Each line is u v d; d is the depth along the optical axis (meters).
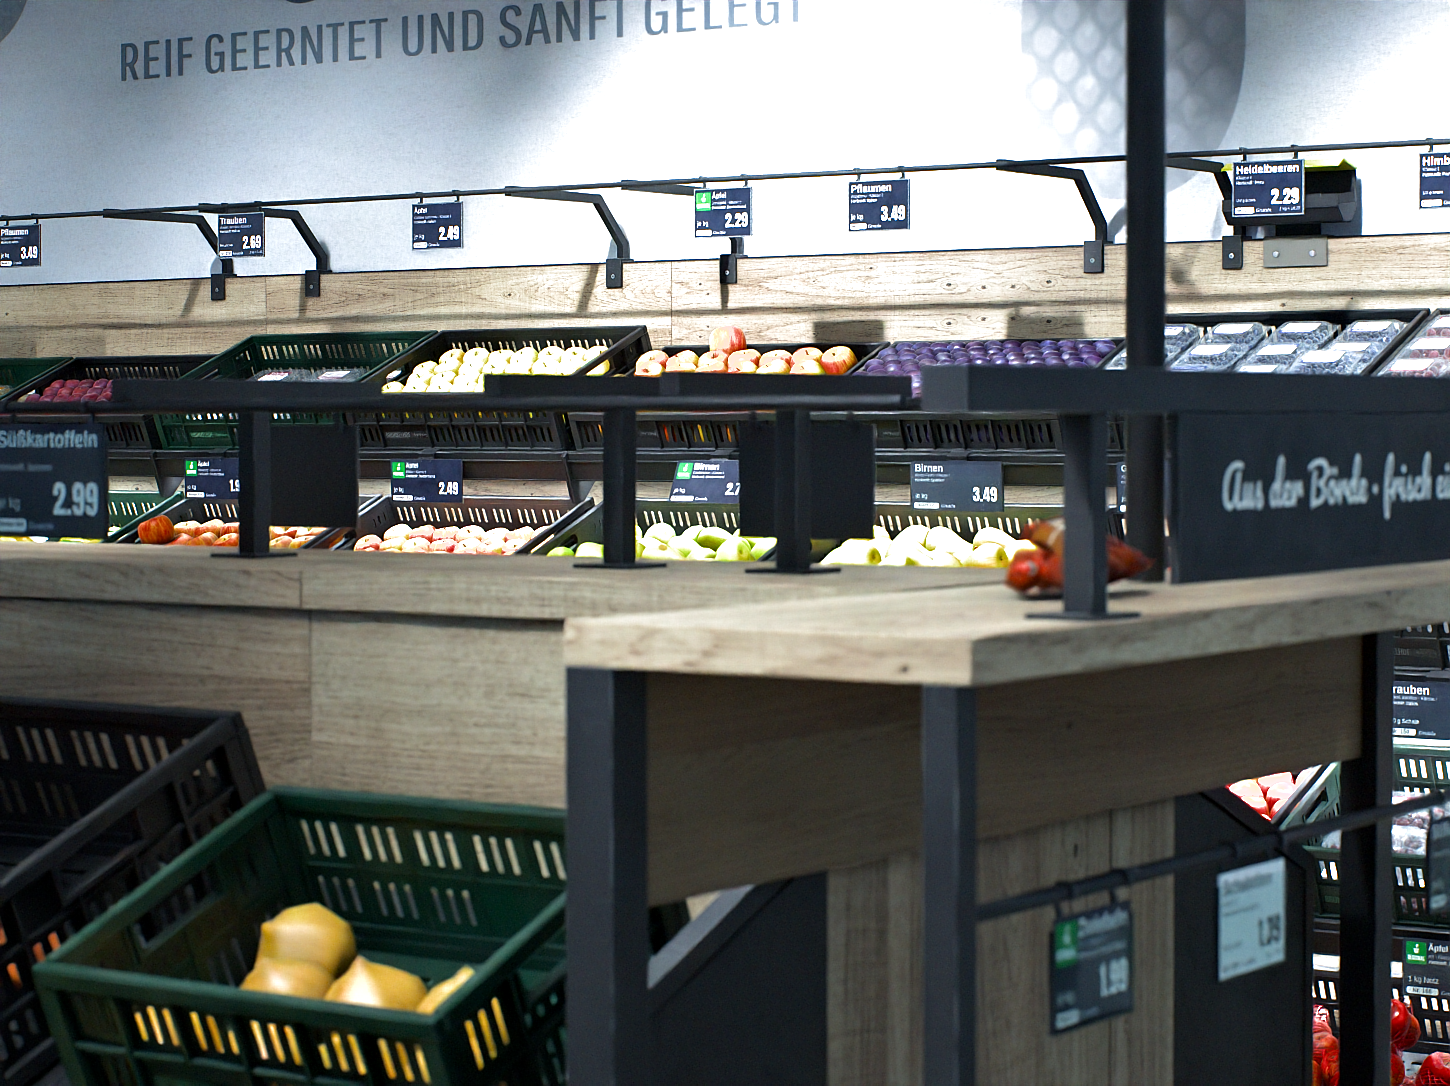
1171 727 2.810
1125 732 2.741
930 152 7.104
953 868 1.976
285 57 8.164
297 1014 2.337
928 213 7.112
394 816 2.629
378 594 2.832
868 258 7.145
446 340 7.737
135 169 8.473
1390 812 2.530
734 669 2.063
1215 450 2.252
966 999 1.987
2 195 8.760
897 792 2.442
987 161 7.024
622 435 2.884
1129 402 2.154
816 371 6.935
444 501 7.324
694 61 7.453
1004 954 2.669
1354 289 6.496
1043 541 2.358
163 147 8.413
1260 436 2.310
